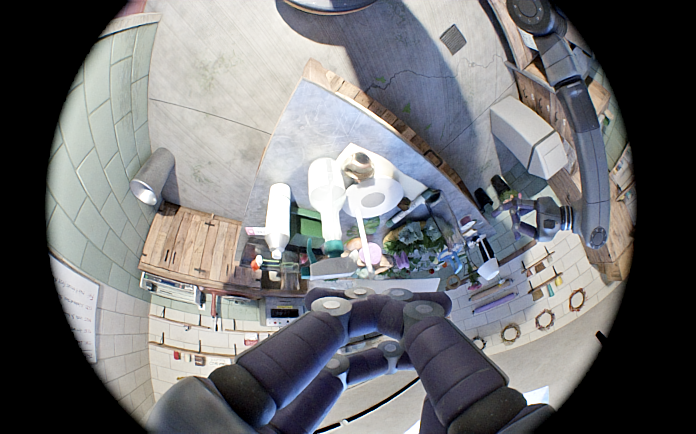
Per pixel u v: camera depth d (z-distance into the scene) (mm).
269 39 651
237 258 780
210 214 1798
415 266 1339
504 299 1534
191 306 1445
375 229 694
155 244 1132
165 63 489
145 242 1080
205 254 1483
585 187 97
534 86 595
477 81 922
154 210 1245
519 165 1791
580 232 130
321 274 252
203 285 1301
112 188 498
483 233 1144
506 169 1917
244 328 1714
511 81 841
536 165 821
